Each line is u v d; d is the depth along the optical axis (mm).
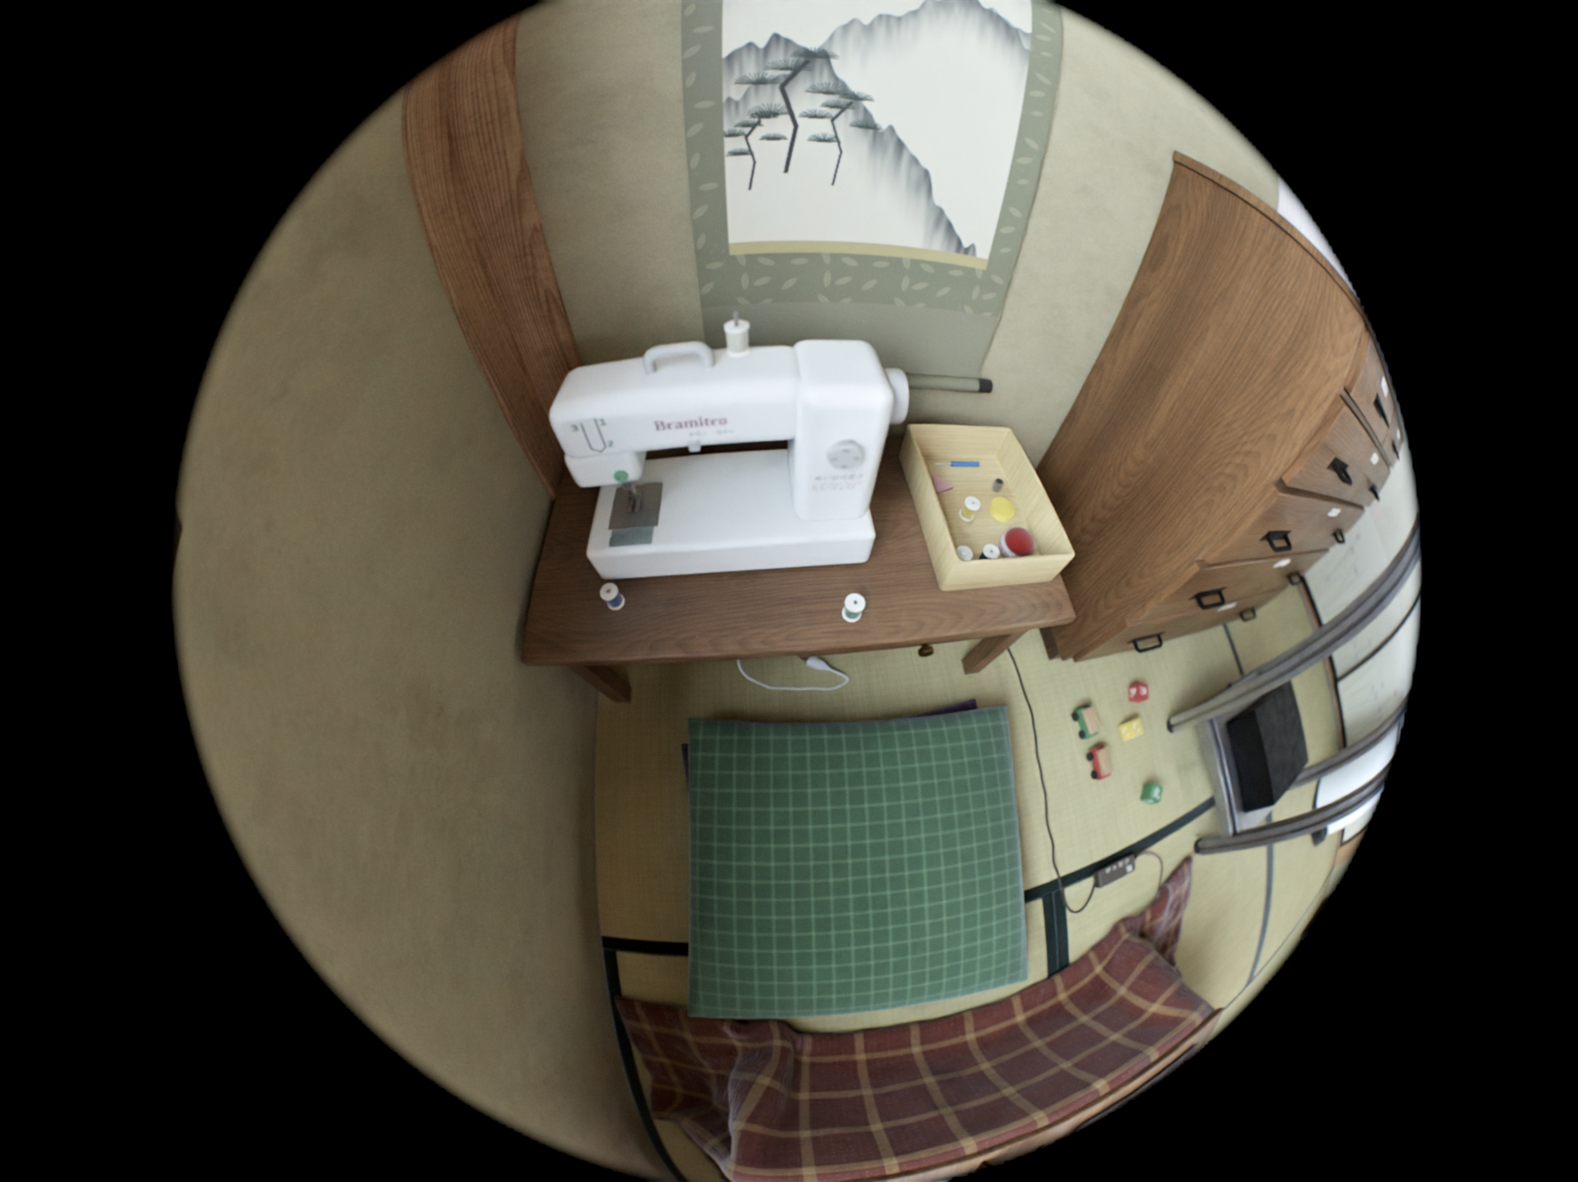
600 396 380
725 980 468
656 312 530
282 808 112
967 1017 476
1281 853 507
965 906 527
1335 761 358
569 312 500
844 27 194
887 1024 497
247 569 124
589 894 593
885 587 592
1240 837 474
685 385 386
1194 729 777
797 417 418
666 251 452
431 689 348
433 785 315
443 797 325
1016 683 864
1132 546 603
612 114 271
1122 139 257
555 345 530
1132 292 476
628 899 622
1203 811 660
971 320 563
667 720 813
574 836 605
